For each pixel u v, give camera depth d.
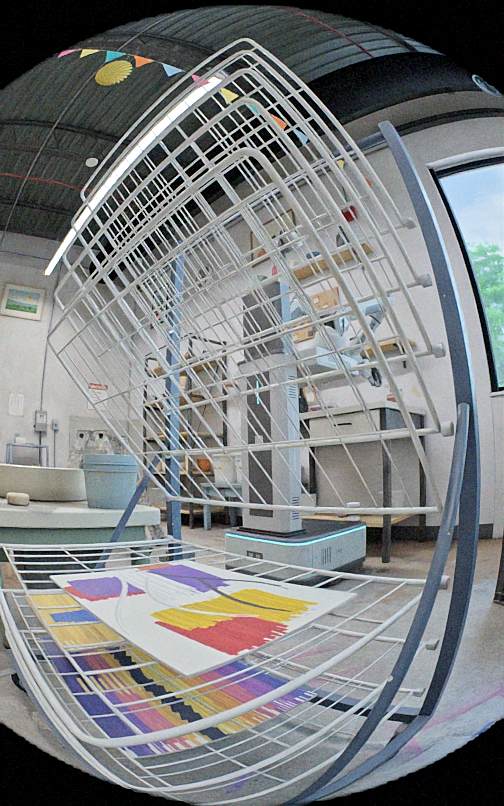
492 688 0.399
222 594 0.405
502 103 1.357
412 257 2.426
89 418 4.942
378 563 1.815
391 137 0.477
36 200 3.864
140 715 0.322
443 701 0.453
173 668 0.216
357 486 2.645
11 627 0.227
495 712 0.266
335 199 2.974
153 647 0.249
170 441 0.790
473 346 2.077
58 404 4.656
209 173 0.280
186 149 3.501
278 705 0.374
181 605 0.361
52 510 0.835
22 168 3.090
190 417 3.466
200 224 4.723
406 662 0.245
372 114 2.718
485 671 0.502
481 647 0.642
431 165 2.267
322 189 0.304
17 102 1.758
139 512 0.993
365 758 0.321
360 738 0.199
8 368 4.181
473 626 0.798
